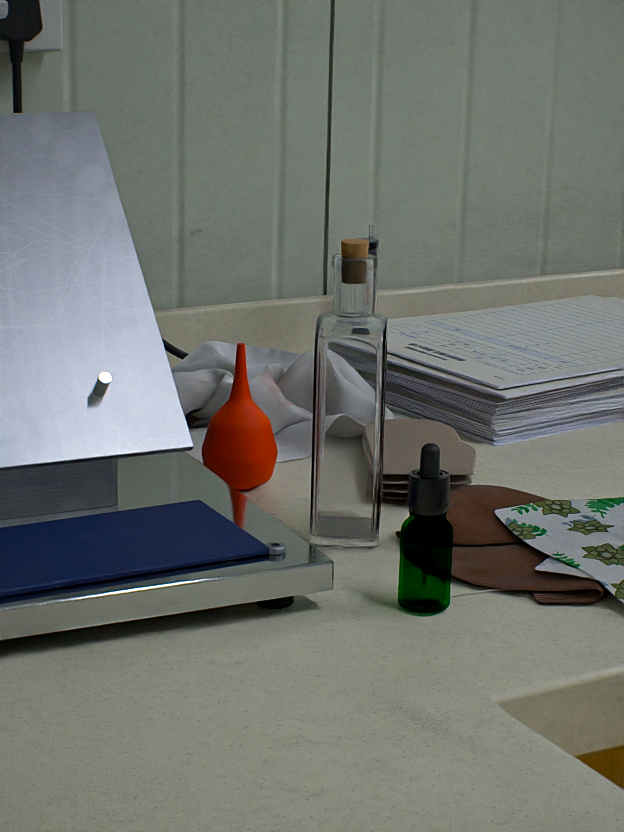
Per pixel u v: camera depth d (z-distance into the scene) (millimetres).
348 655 905
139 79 1418
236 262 1504
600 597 978
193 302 1493
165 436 1019
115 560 935
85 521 995
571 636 937
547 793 764
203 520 1002
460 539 1057
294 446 1257
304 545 977
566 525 1068
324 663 894
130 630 930
